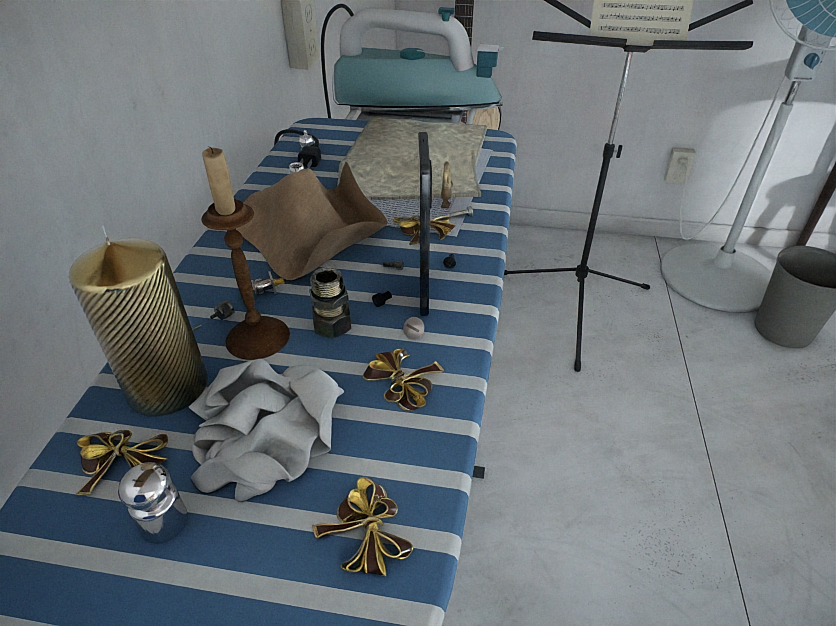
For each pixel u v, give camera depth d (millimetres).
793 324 1747
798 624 1197
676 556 1305
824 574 1274
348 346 552
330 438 458
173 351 461
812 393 1667
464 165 794
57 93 551
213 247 676
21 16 503
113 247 416
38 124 533
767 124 1957
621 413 1612
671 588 1252
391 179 788
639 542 1330
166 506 391
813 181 2054
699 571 1279
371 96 976
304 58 1082
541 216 2302
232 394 502
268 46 996
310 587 382
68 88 564
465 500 434
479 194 760
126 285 408
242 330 550
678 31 1338
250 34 926
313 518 419
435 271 641
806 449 1522
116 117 636
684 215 2214
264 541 406
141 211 697
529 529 1354
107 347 443
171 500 394
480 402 503
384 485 439
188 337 475
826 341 1829
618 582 1261
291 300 603
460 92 976
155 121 706
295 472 439
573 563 1293
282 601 375
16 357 536
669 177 2092
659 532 1348
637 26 1347
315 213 644
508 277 2077
